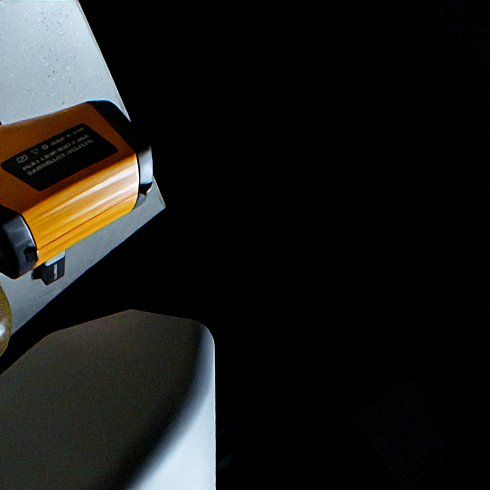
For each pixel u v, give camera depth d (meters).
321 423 2.783
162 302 2.850
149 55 1.349
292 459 2.821
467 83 1.371
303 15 1.539
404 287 2.453
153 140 1.797
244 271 2.323
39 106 0.304
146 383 0.062
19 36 0.241
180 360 0.071
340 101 2.117
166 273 2.833
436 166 1.873
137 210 0.526
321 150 2.648
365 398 2.738
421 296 2.422
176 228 2.410
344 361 2.737
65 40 0.263
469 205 1.809
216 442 2.609
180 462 0.056
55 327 2.463
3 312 0.386
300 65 1.858
